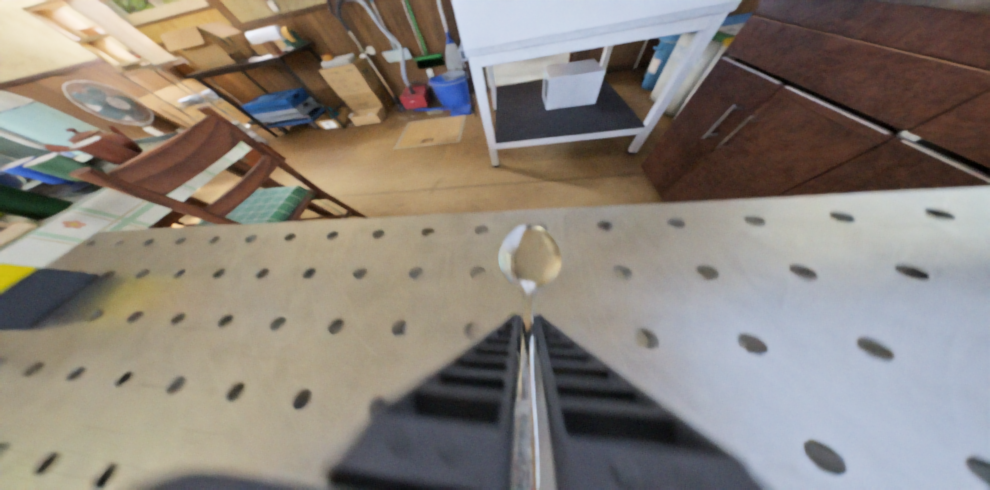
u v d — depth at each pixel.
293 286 0.173
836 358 0.100
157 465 0.114
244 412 0.123
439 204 1.334
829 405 0.091
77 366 0.158
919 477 0.078
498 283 0.148
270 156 0.691
